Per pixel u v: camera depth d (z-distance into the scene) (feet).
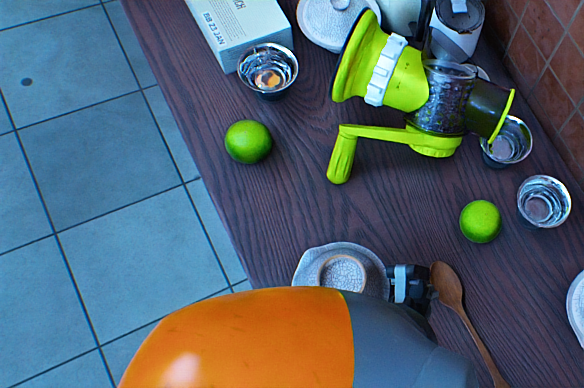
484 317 2.577
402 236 2.633
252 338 0.846
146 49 2.705
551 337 2.607
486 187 2.807
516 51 2.930
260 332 0.857
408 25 2.907
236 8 2.673
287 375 0.828
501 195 2.808
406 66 2.457
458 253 2.659
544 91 2.857
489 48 3.104
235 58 2.678
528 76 2.927
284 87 2.582
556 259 2.747
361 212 2.635
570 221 2.834
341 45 2.733
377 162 2.738
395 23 2.913
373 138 2.778
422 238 2.649
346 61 2.363
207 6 2.646
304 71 2.831
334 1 2.709
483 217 2.547
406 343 0.970
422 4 2.600
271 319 0.883
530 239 2.756
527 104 3.033
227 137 2.478
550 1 2.529
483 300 2.604
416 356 0.959
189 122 2.621
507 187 2.830
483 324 2.565
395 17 2.873
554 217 2.689
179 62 2.715
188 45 2.755
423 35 2.783
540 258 2.732
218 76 2.730
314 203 2.605
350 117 2.793
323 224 2.579
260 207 2.549
